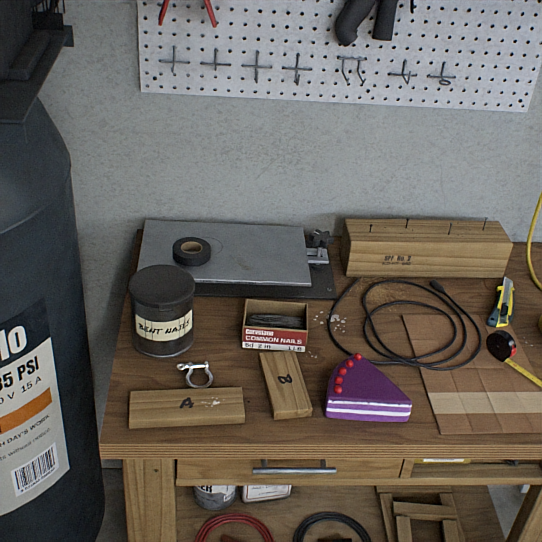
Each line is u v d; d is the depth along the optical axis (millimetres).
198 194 1553
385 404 1166
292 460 1265
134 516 1329
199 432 1142
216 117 1452
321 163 1529
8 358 1141
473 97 1438
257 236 1525
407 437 1170
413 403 1232
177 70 1365
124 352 1272
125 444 1116
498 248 1500
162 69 1362
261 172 1532
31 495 1336
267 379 1222
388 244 1465
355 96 1420
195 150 1491
